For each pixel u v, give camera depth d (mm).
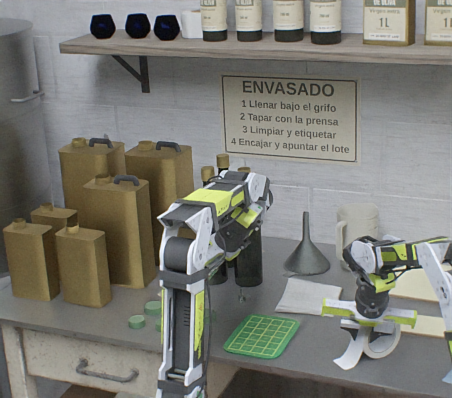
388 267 1568
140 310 2029
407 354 1782
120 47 2144
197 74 2352
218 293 2095
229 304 2036
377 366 1744
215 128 2388
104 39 2232
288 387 2587
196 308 1450
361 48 1933
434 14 1898
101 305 2052
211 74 2335
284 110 2280
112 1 2379
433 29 1910
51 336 2046
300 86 2239
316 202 2340
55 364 2072
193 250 1427
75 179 2259
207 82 2348
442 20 1895
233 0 2239
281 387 2597
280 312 1985
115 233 2107
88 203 2107
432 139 2154
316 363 1766
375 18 1945
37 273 2079
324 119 2244
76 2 2426
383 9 1928
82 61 2485
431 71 2097
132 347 1896
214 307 2025
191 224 1408
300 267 2173
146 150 2214
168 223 1432
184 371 1511
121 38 2234
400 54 1872
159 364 1942
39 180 2388
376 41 1962
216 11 2082
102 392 2321
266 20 2220
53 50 2513
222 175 1640
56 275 2117
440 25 1900
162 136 2464
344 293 2061
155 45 2106
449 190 2182
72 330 1952
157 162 2158
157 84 2412
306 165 2315
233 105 2334
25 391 2141
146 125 2472
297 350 1820
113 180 2137
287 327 1910
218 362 1815
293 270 2180
